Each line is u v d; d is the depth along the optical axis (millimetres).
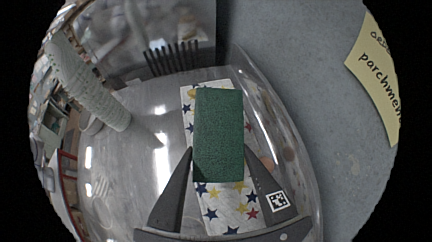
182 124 295
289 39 167
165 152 254
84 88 125
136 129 282
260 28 240
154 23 278
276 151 239
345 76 81
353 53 52
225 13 406
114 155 236
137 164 232
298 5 103
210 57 480
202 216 181
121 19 208
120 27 231
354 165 67
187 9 271
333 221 61
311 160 171
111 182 194
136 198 186
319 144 151
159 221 59
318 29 95
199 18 312
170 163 241
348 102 85
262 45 261
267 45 242
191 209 188
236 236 52
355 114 74
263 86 250
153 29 296
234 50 354
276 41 206
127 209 164
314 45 118
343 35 57
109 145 249
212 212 186
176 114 310
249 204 194
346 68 75
